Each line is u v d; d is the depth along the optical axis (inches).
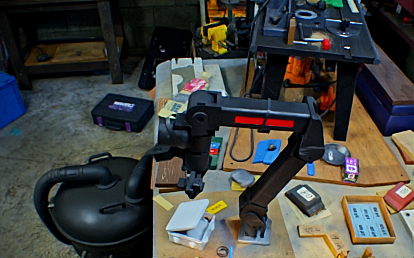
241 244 41.54
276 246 41.61
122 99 115.08
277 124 30.98
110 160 67.20
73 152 103.12
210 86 62.83
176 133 31.32
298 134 33.15
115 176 63.20
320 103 60.48
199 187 33.67
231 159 50.39
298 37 47.16
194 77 64.60
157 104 59.93
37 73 122.50
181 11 135.30
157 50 128.48
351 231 42.74
